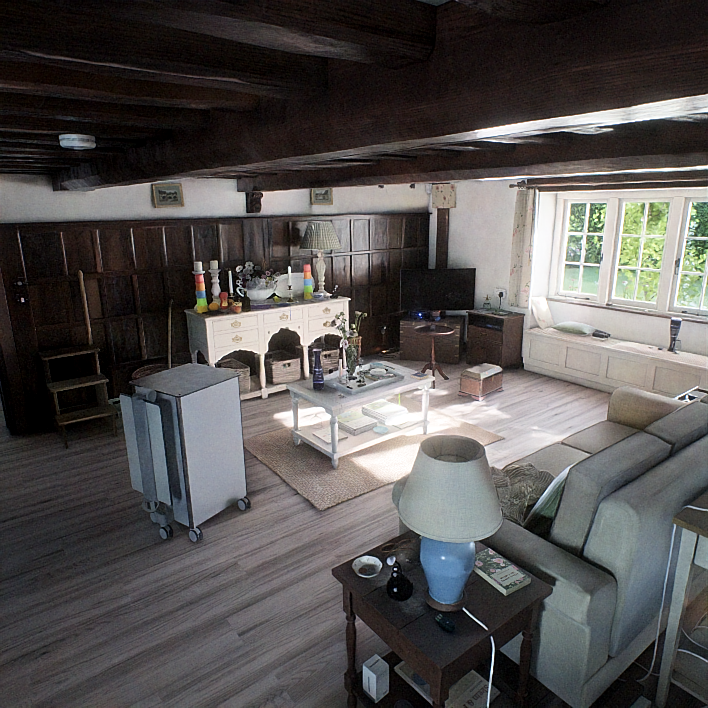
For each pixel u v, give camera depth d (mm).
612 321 5397
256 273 5186
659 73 688
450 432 4318
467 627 1530
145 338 4899
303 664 2167
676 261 4876
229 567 2754
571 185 5197
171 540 2982
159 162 2189
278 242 5518
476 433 4292
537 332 5697
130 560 2817
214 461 3003
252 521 3153
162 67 1003
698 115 1635
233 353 5472
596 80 750
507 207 5830
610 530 1756
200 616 2427
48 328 4393
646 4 675
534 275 5719
